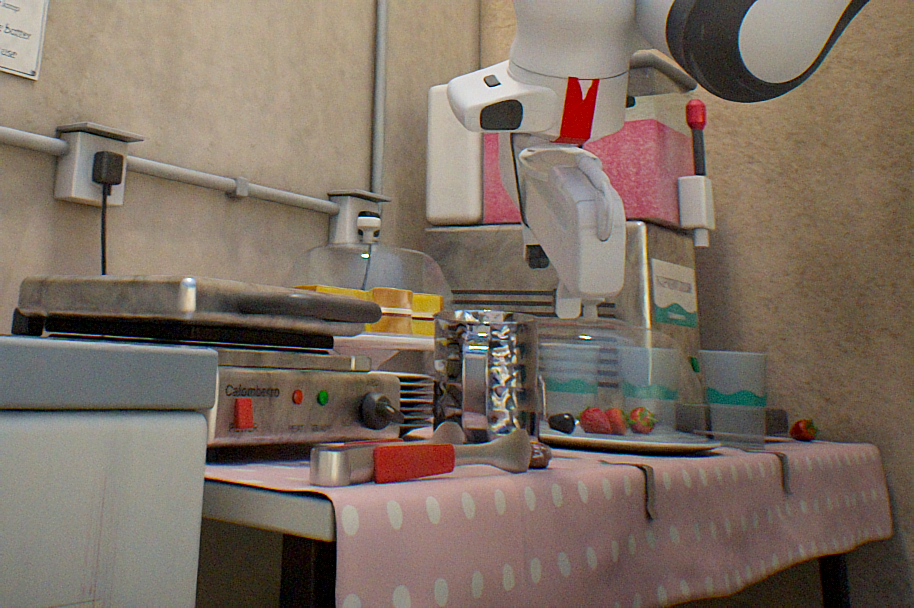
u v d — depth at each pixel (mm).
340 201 1763
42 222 1332
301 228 1712
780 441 1549
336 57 1859
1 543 532
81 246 1372
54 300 927
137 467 604
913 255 1640
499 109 784
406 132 1988
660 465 1001
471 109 784
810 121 1789
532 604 766
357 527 639
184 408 641
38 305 940
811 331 1702
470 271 1749
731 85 704
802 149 1785
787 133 1807
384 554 649
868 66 1754
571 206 757
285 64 1748
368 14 1955
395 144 1954
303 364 915
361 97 1897
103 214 1337
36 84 1359
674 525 979
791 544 1192
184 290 834
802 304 1721
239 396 801
